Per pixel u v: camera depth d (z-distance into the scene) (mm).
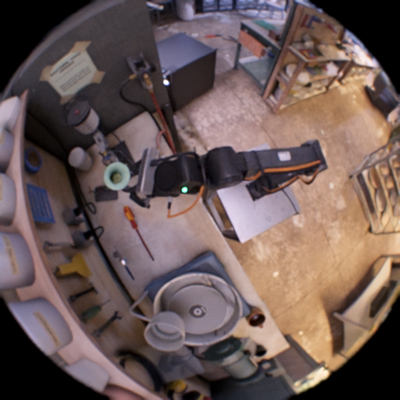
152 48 577
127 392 165
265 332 765
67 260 538
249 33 1288
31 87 346
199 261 710
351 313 1301
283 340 749
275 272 1650
